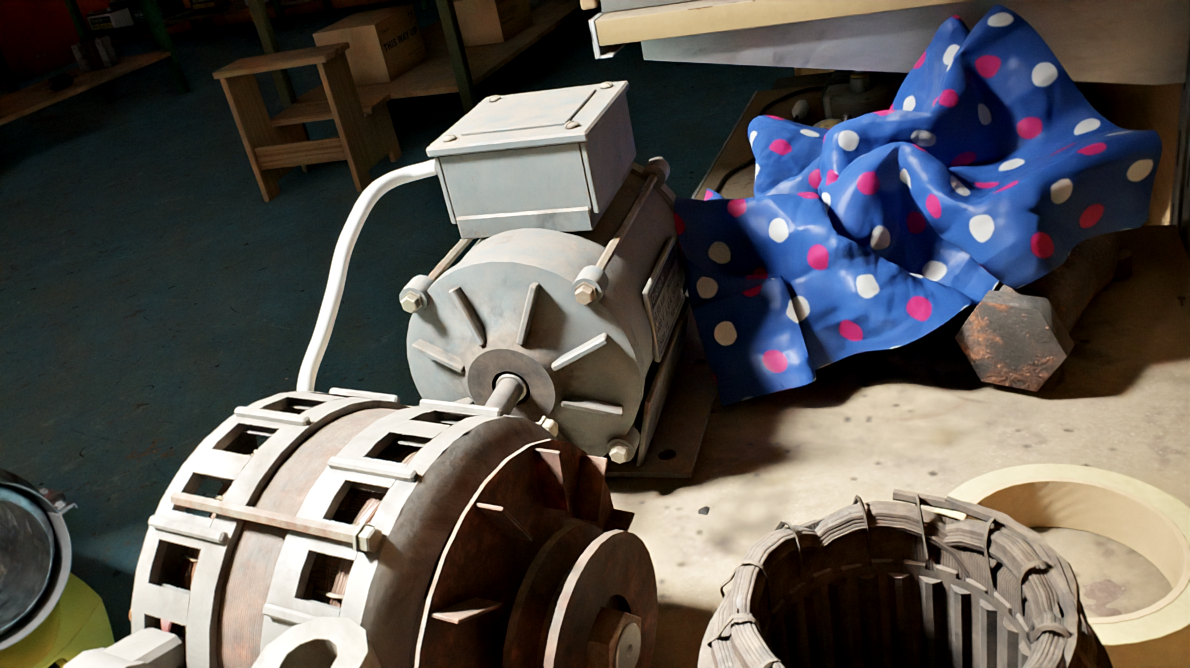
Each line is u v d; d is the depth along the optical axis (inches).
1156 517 14.75
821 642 11.75
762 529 17.54
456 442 12.07
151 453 72.10
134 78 233.41
